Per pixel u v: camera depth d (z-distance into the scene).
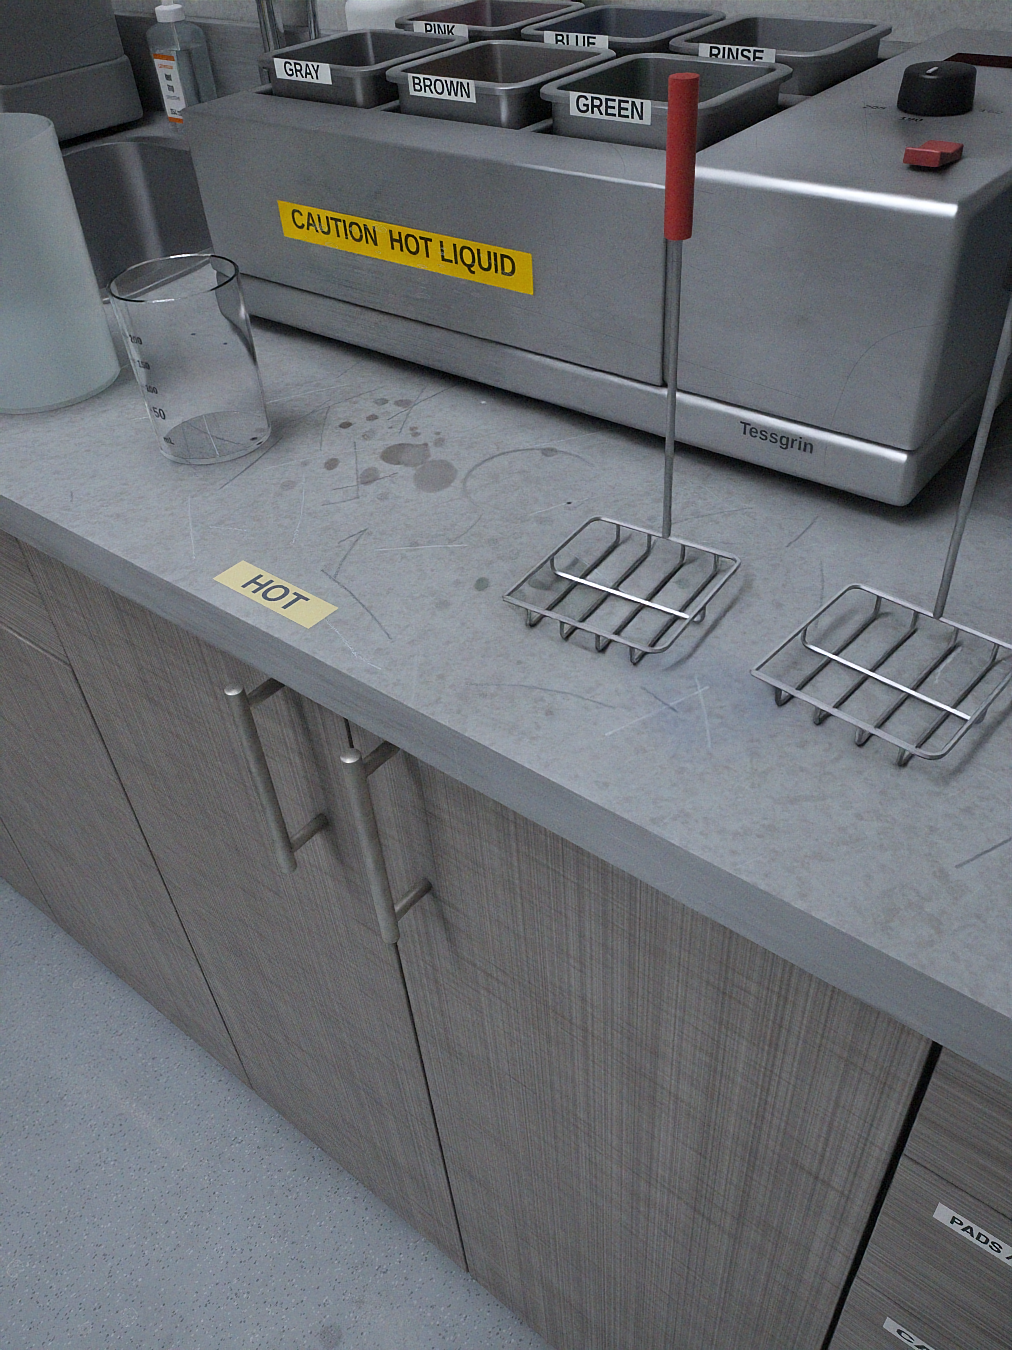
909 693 0.423
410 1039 0.752
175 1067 1.310
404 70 0.633
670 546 0.516
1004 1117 0.390
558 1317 0.901
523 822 0.491
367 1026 0.796
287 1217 1.164
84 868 1.093
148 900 1.000
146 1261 1.138
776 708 0.424
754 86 0.547
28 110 1.128
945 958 0.333
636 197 0.505
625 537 0.524
